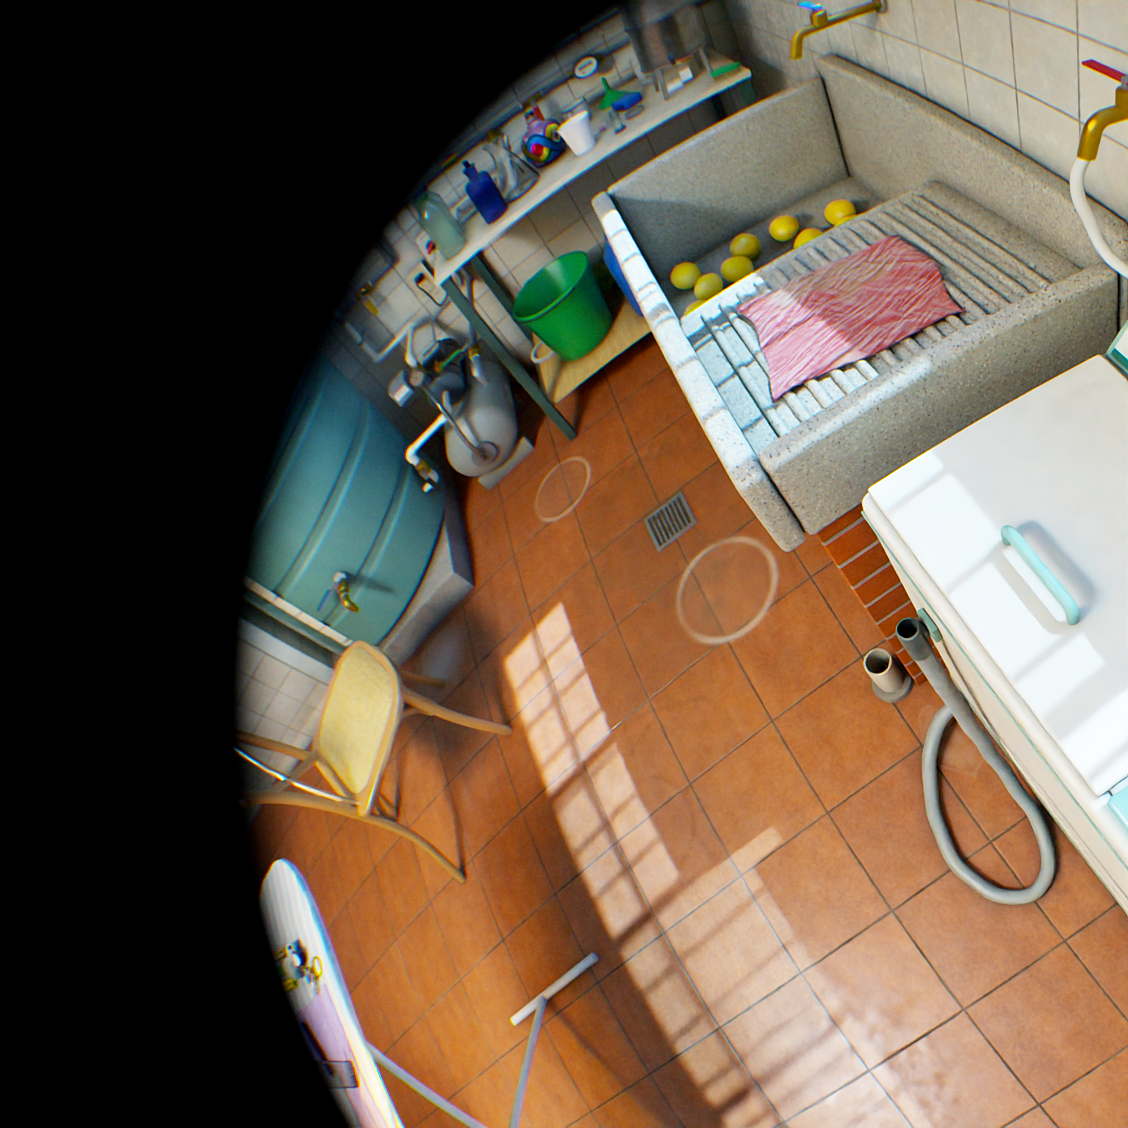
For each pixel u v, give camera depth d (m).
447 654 1.718
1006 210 1.025
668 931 1.514
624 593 1.751
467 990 1.443
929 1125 1.404
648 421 1.913
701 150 1.123
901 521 0.873
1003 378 0.964
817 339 0.961
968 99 0.922
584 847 1.565
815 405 0.920
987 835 1.578
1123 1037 1.459
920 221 1.062
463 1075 1.368
